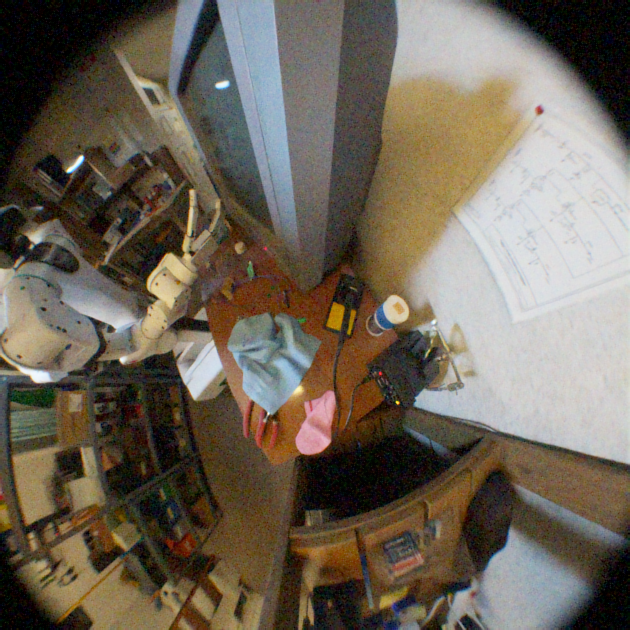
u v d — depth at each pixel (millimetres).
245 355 305
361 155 103
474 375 203
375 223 439
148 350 295
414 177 191
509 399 117
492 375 157
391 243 400
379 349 353
